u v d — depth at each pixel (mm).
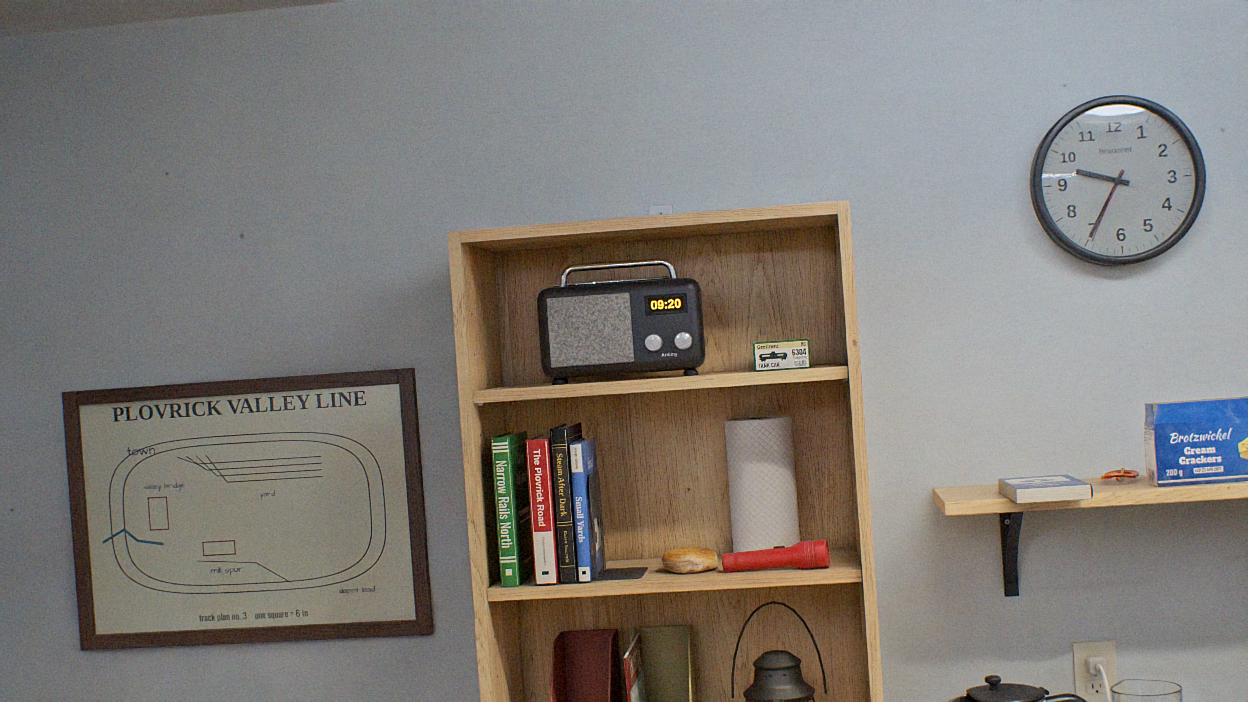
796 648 2708
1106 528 2669
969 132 2686
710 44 2732
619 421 2736
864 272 2708
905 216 2699
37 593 2876
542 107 2765
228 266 2830
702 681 2726
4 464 2880
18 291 2873
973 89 2684
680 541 2727
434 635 2796
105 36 2850
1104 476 2544
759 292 2708
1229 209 2641
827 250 2694
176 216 2839
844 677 2699
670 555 2528
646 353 2517
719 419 2717
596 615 2744
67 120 2860
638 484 2734
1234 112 2638
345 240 2806
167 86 2838
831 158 2712
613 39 2750
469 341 2505
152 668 2854
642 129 2746
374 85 2797
